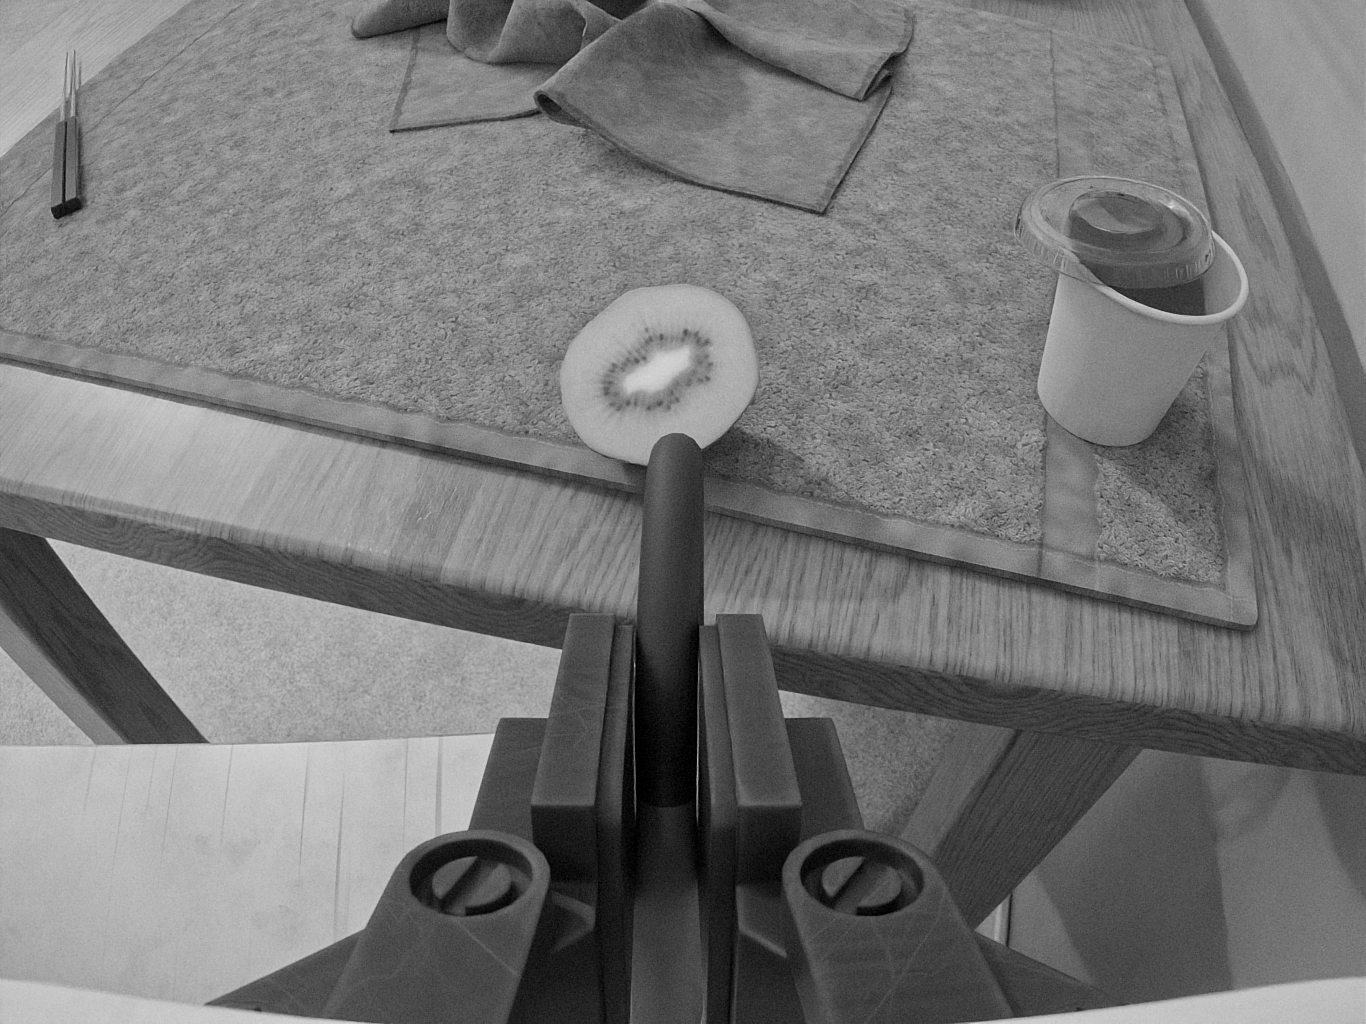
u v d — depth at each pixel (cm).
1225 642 28.2
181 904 25.7
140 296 37.2
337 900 26.1
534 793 7.9
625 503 31.3
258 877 26.4
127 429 33.3
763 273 37.4
